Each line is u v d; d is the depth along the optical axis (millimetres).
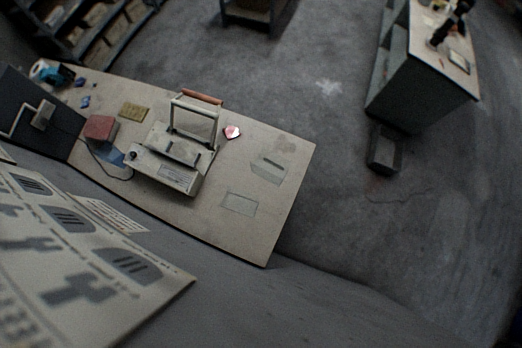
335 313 610
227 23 2100
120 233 524
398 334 527
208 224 929
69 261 243
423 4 1122
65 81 1079
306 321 471
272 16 1772
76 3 1218
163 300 295
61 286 184
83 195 657
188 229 927
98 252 327
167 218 938
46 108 727
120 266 327
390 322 658
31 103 658
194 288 427
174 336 236
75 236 326
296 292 727
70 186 660
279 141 986
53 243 255
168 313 286
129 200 956
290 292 700
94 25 1624
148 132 1014
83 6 1606
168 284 359
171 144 968
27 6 807
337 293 953
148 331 220
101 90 1078
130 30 2062
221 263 732
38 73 1044
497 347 1255
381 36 2005
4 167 355
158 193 959
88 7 1674
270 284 712
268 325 385
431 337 540
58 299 161
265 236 915
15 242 186
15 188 314
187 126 1012
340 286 1198
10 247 170
